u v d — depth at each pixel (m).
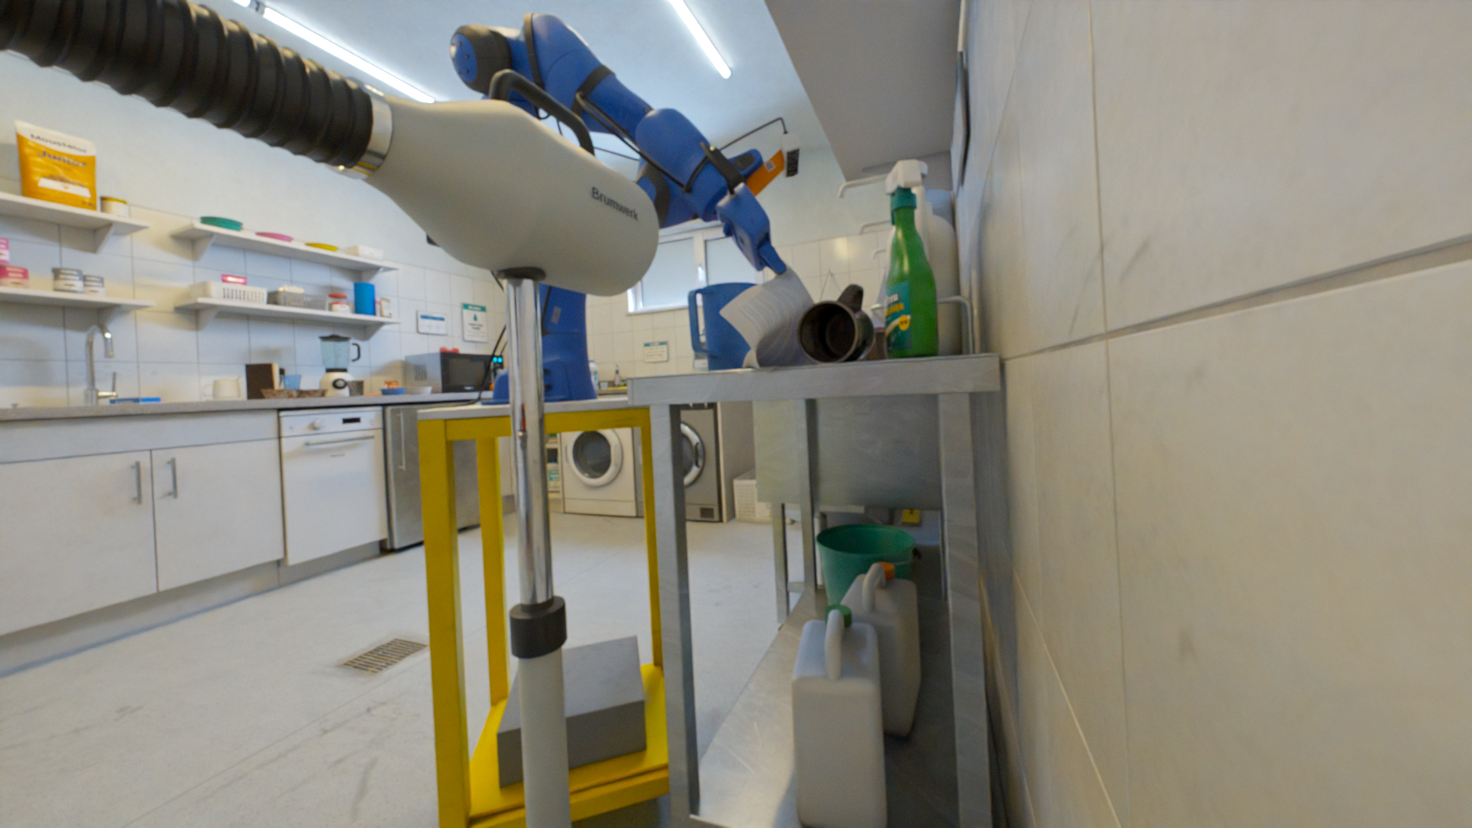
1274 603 0.120
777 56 2.408
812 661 0.736
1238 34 0.123
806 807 0.694
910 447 1.457
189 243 2.443
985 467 0.861
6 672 1.628
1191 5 0.144
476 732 1.226
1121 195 0.202
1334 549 0.101
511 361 0.476
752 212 0.645
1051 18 0.294
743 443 3.331
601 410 0.870
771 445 1.617
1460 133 0.073
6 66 1.978
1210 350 0.143
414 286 3.498
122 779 1.127
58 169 1.983
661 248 3.993
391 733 1.239
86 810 1.043
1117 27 0.197
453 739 0.787
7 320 1.952
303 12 1.996
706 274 3.825
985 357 0.563
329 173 3.033
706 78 2.550
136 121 2.298
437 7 2.005
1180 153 0.154
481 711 1.308
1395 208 0.084
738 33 2.238
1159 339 0.174
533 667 0.470
